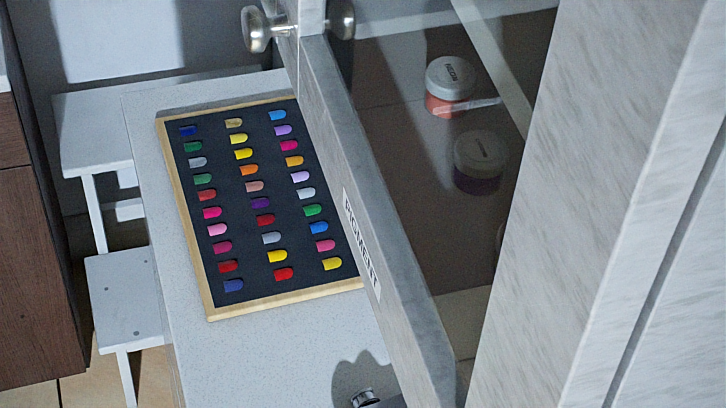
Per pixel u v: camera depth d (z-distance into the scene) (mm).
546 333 366
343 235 1193
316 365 1095
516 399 409
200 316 1127
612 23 281
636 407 381
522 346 392
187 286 1151
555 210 339
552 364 367
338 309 1141
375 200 604
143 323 1894
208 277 1147
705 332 353
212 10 1907
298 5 673
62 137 1830
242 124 1297
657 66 264
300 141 1283
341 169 639
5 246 1698
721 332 356
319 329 1123
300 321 1129
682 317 341
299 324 1126
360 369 1095
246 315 1131
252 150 1270
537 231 357
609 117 292
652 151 274
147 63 1955
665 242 308
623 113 284
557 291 350
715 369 376
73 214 2192
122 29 1884
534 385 388
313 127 699
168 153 1262
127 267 1971
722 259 321
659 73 263
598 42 291
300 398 1070
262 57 2021
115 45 1906
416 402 565
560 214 336
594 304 325
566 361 354
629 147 284
